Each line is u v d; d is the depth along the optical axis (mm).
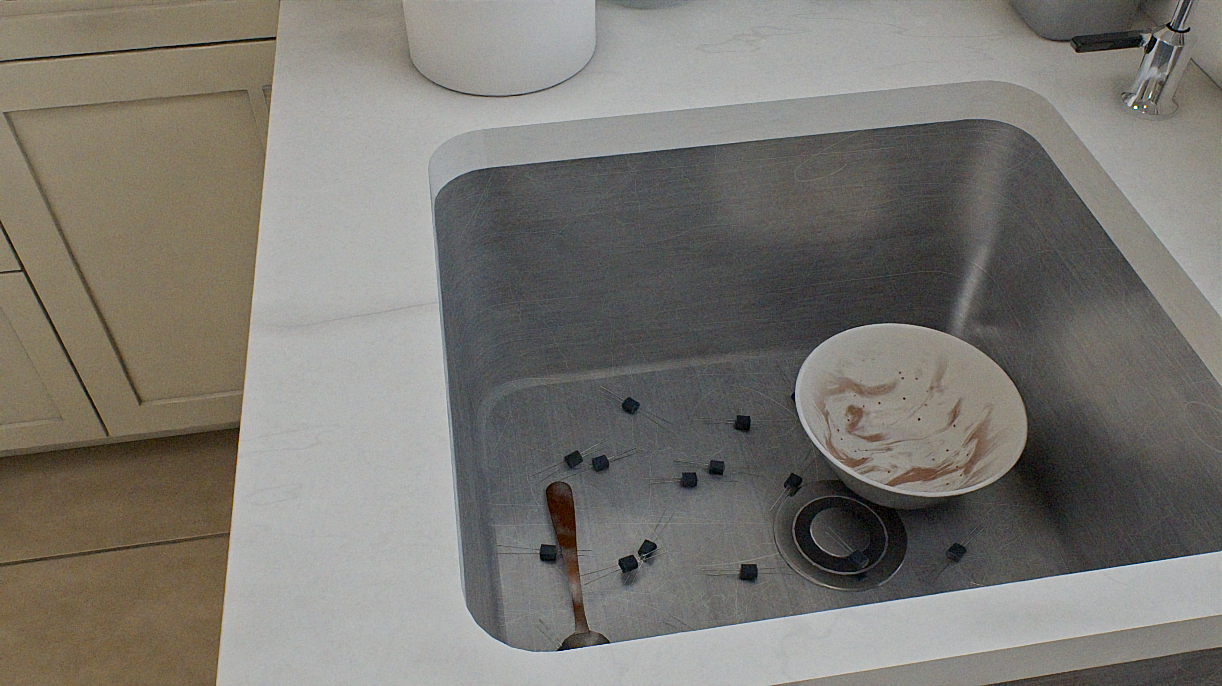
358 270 601
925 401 807
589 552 745
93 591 1513
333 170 665
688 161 742
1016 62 746
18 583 1522
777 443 810
